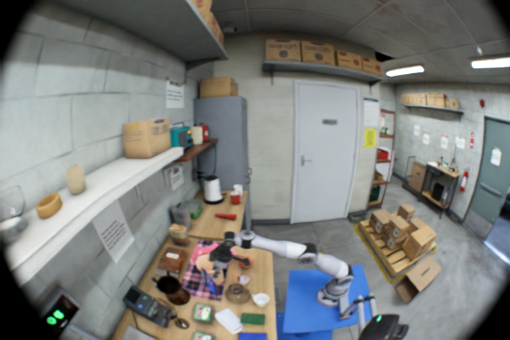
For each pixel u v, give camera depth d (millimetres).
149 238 738
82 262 183
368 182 2431
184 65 1226
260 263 798
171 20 512
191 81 1430
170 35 672
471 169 1024
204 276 520
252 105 2170
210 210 1335
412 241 1201
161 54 837
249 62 2035
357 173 2392
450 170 1569
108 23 267
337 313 423
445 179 1905
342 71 1801
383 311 659
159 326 264
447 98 1617
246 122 2078
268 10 1290
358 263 1523
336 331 657
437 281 516
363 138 2266
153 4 324
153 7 345
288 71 2064
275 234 2321
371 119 2190
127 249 514
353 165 2361
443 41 548
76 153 296
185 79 1281
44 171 116
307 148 2303
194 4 494
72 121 261
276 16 1421
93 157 401
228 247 472
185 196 1349
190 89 1430
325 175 2394
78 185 216
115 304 220
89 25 162
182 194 1293
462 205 1160
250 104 2167
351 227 2282
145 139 557
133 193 675
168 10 416
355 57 1687
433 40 693
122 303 268
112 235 438
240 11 1291
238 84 2105
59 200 129
